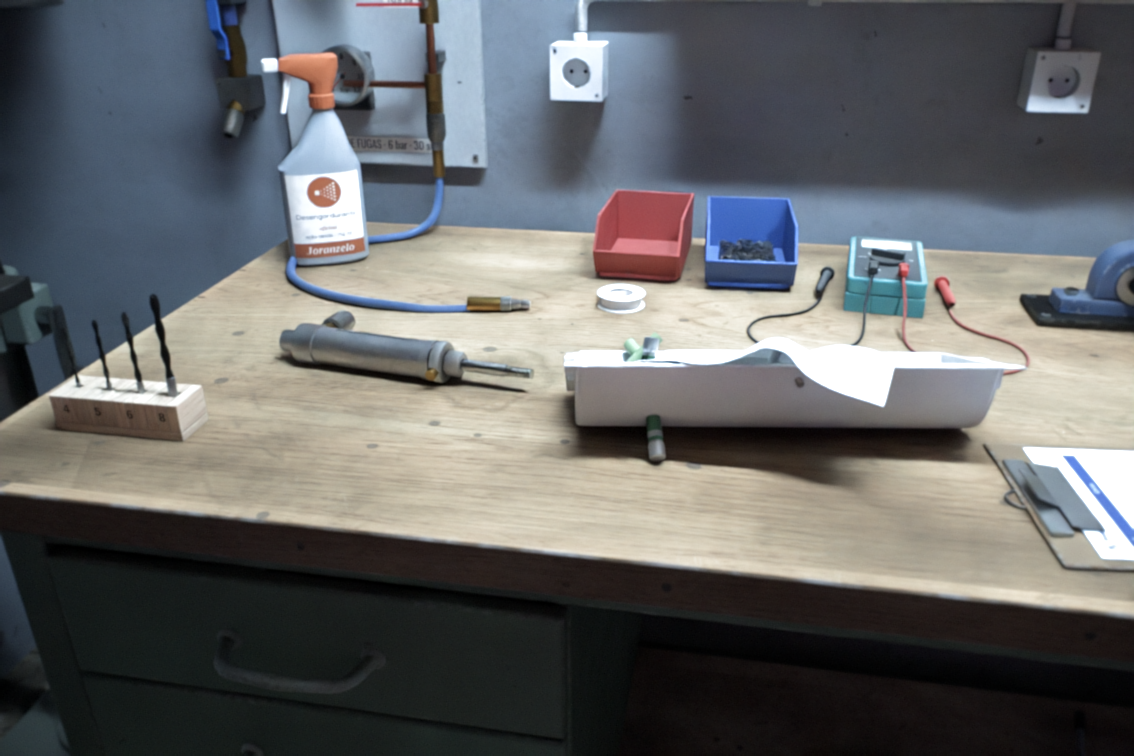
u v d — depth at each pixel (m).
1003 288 1.105
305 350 0.902
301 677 0.780
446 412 0.826
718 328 0.998
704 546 0.642
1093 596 0.592
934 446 0.766
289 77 1.109
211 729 0.830
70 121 1.445
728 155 1.280
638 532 0.658
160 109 1.408
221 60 1.358
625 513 0.680
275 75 1.352
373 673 0.762
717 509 0.684
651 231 1.255
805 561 0.626
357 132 1.353
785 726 1.385
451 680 0.749
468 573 0.659
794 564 0.623
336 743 0.807
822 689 1.453
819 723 1.390
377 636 0.744
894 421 0.758
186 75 1.378
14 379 1.301
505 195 1.364
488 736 0.769
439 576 0.665
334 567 0.680
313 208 1.156
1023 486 0.696
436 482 0.720
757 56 1.219
